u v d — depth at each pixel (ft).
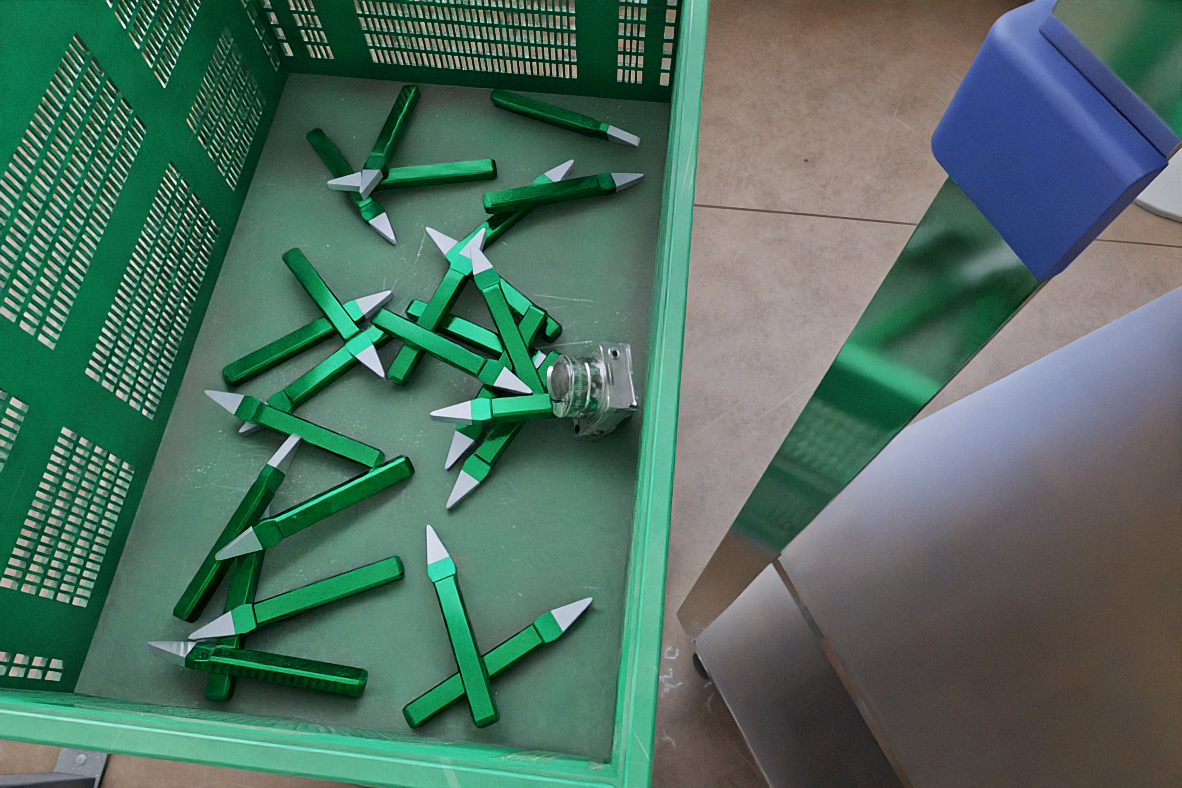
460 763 0.933
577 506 1.991
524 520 1.978
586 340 2.177
